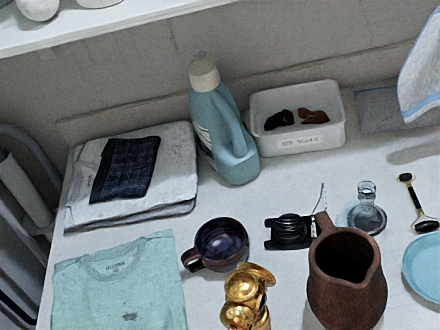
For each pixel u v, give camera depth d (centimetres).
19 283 141.6
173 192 112.4
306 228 102.3
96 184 117.9
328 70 125.0
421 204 101.7
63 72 123.2
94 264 109.1
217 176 119.2
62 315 100.7
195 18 115.2
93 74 124.1
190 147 122.0
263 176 116.0
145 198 113.5
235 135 104.8
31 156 142.0
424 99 95.9
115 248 111.1
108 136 135.8
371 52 122.2
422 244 94.4
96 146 130.1
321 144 115.5
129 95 129.2
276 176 115.1
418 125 112.1
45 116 132.3
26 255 148.3
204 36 118.5
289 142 115.3
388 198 104.4
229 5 113.4
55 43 83.6
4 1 93.2
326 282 76.0
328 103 125.8
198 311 97.2
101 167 122.1
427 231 96.6
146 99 129.9
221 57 122.9
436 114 111.8
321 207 106.7
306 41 121.1
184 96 127.9
